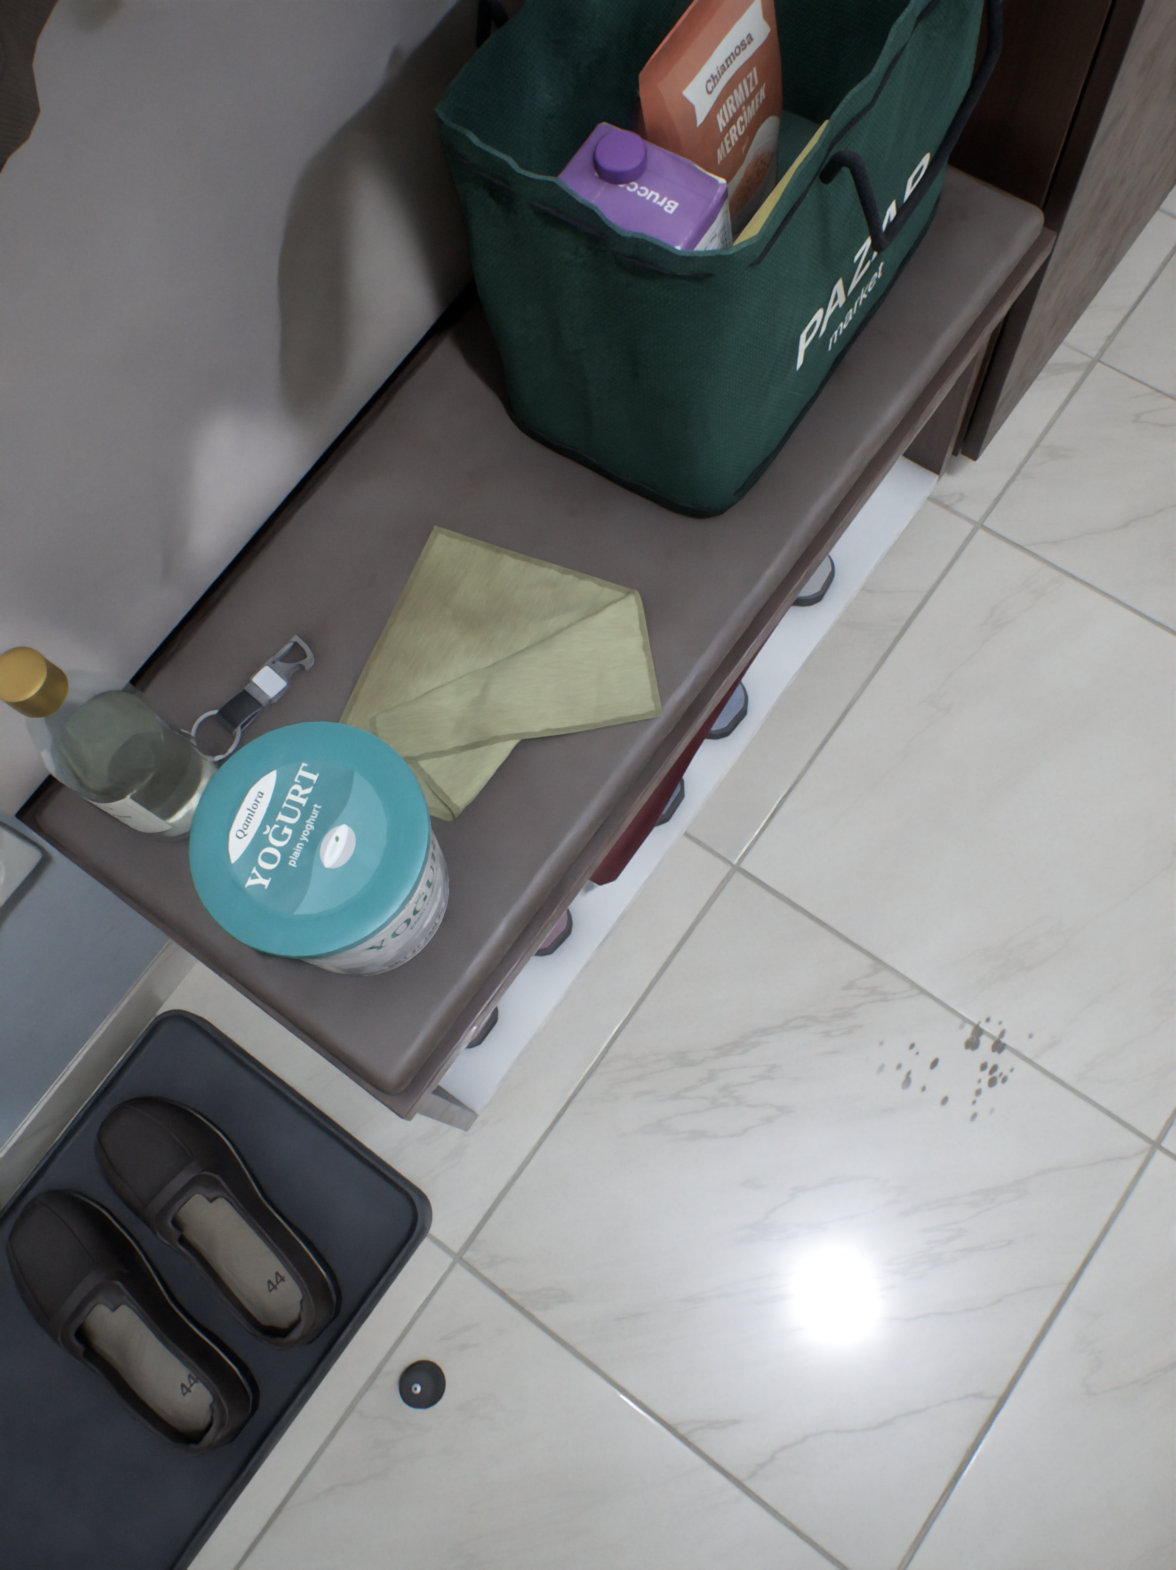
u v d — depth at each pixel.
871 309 0.919
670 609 0.882
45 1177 1.219
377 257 0.867
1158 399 1.399
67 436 0.725
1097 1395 1.116
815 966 1.249
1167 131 1.156
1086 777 1.280
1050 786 1.281
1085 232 1.097
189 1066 1.238
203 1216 1.180
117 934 1.149
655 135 0.795
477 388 0.950
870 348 0.930
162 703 0.896
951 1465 1.110
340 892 0.707
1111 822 1.265
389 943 0.757
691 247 0.738
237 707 0.881
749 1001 1.244
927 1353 1.138
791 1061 1.224
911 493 1.294
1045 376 1.420
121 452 0.769
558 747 0.859
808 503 0.897
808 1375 1.141
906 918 1.255
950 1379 1.130
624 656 0.872
